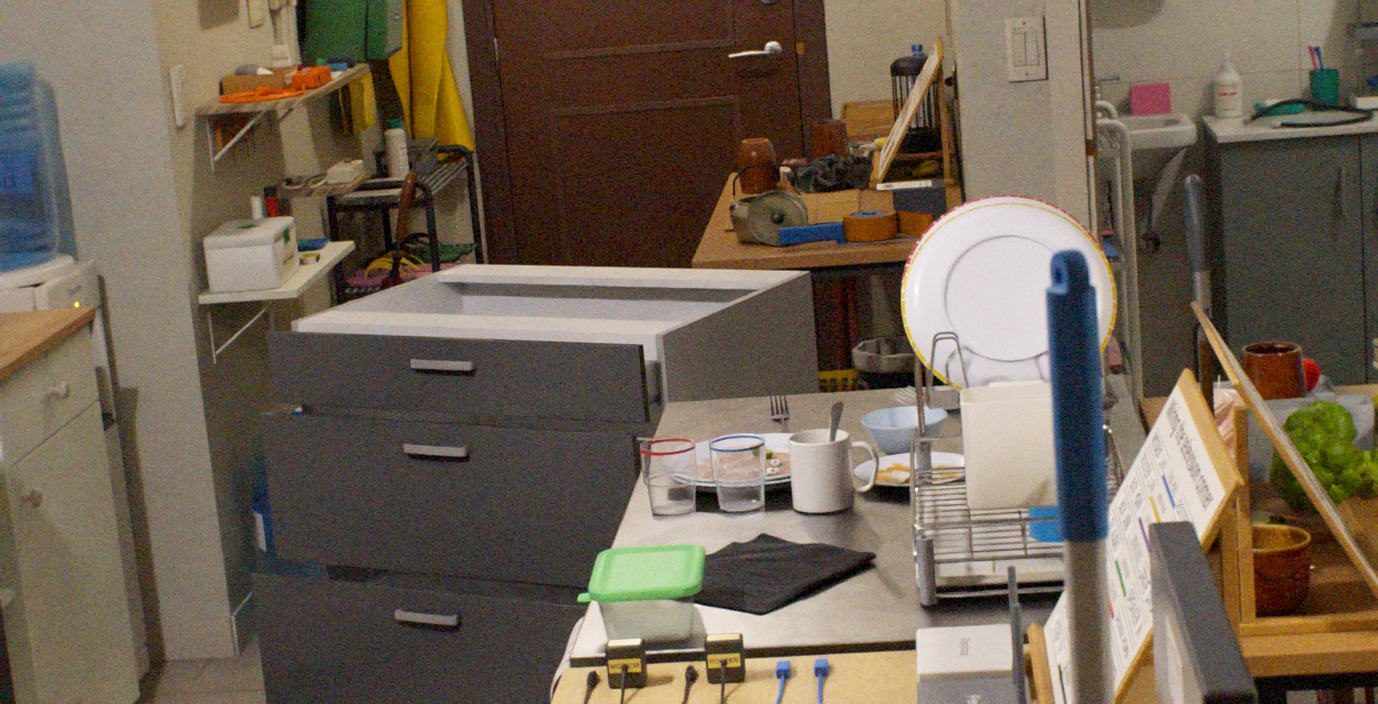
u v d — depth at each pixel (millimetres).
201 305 5484
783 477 3461
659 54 7317
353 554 4767
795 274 4922
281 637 4794
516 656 4534
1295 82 6704
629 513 3454
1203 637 1800
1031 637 2738
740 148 6058
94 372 4992
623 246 7447
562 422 5275
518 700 4554
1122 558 2562
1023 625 2873
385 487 4693
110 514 5031
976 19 4948
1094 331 1305
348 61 6100
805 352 4935
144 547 5529
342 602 4701
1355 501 3371
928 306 3002
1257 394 3145
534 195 7434
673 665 2839
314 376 4776
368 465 4701
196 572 5532
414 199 6487
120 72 5305
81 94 5321
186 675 5468
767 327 4802
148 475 5492
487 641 4558
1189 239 4187
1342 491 3280
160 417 5462
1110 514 2714
